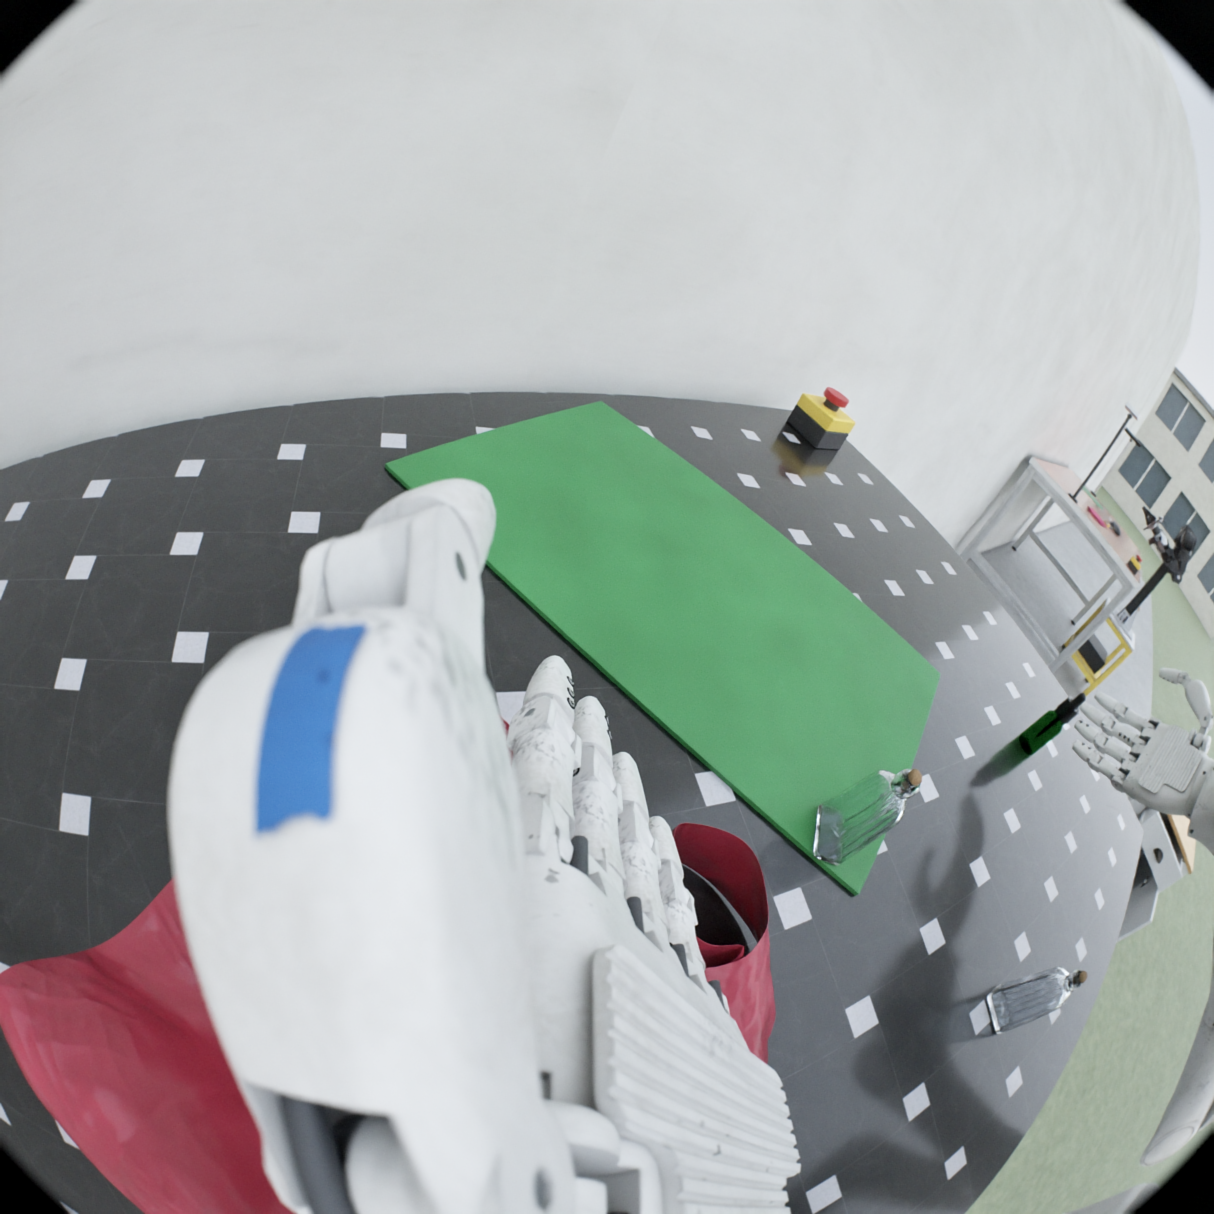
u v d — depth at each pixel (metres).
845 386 0.988
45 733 0.192
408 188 0.400
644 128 0.440
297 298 0.433
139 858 0.186
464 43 0.288
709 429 0.668
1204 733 0.248
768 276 0.690
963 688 0.498
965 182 0.634
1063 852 0.388
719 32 0.343
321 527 0.365
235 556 0.323
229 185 0.298
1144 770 0.292
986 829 0.378
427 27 0.257
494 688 0.330
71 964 0.104
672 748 0.343
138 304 0.327
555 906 0.071
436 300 0.518
